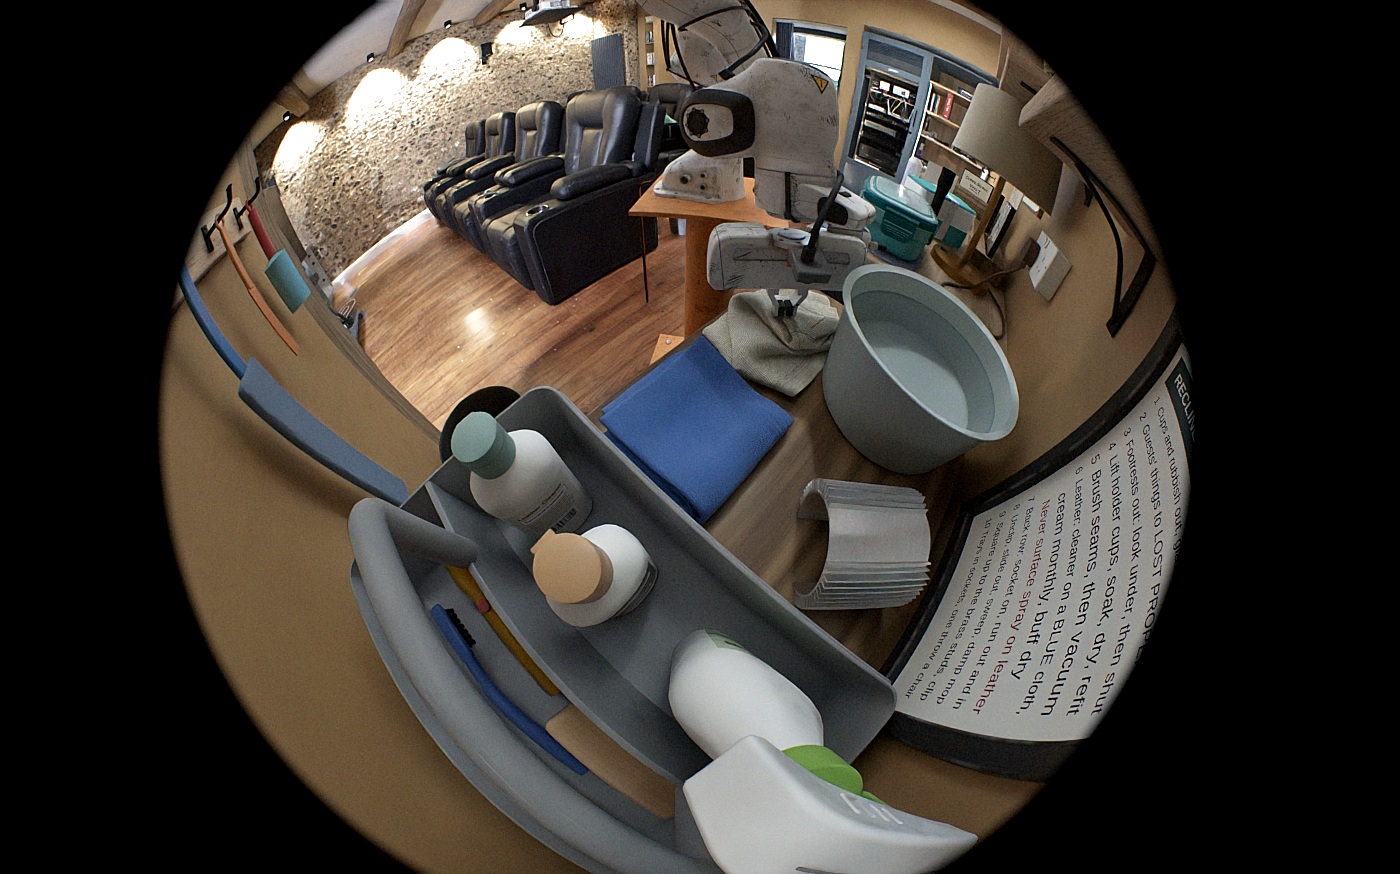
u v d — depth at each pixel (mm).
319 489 214
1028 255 244
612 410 332
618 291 1662
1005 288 437
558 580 121
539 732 172
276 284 172
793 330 380
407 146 1835
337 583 164
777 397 369
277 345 198
